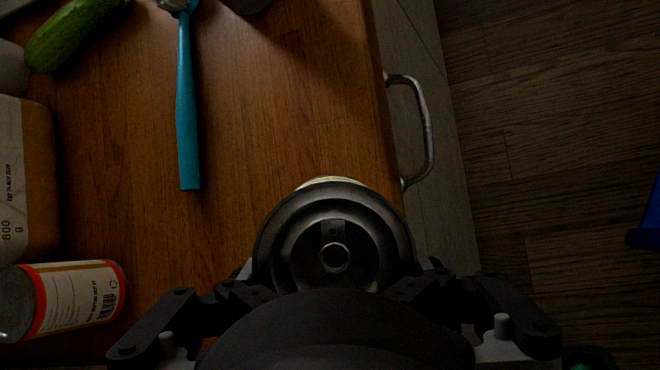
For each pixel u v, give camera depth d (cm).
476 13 130.1
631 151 112.2
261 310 10.7
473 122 127.8
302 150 44.7
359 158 42.3
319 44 45.0
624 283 110.4
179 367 14.1
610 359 109.6
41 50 55.4
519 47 124.7
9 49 60.4
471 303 18.3
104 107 56.0
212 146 49.0
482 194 125.3
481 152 126.3
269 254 20.9
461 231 90.4
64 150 58.2
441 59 112.4
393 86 58.9
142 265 51.4
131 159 53.4
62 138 58.5
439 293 17.3
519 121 123.1
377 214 20.9
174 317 16.2
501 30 126.9
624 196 112.0
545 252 117.9
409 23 79.2
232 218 47.2
